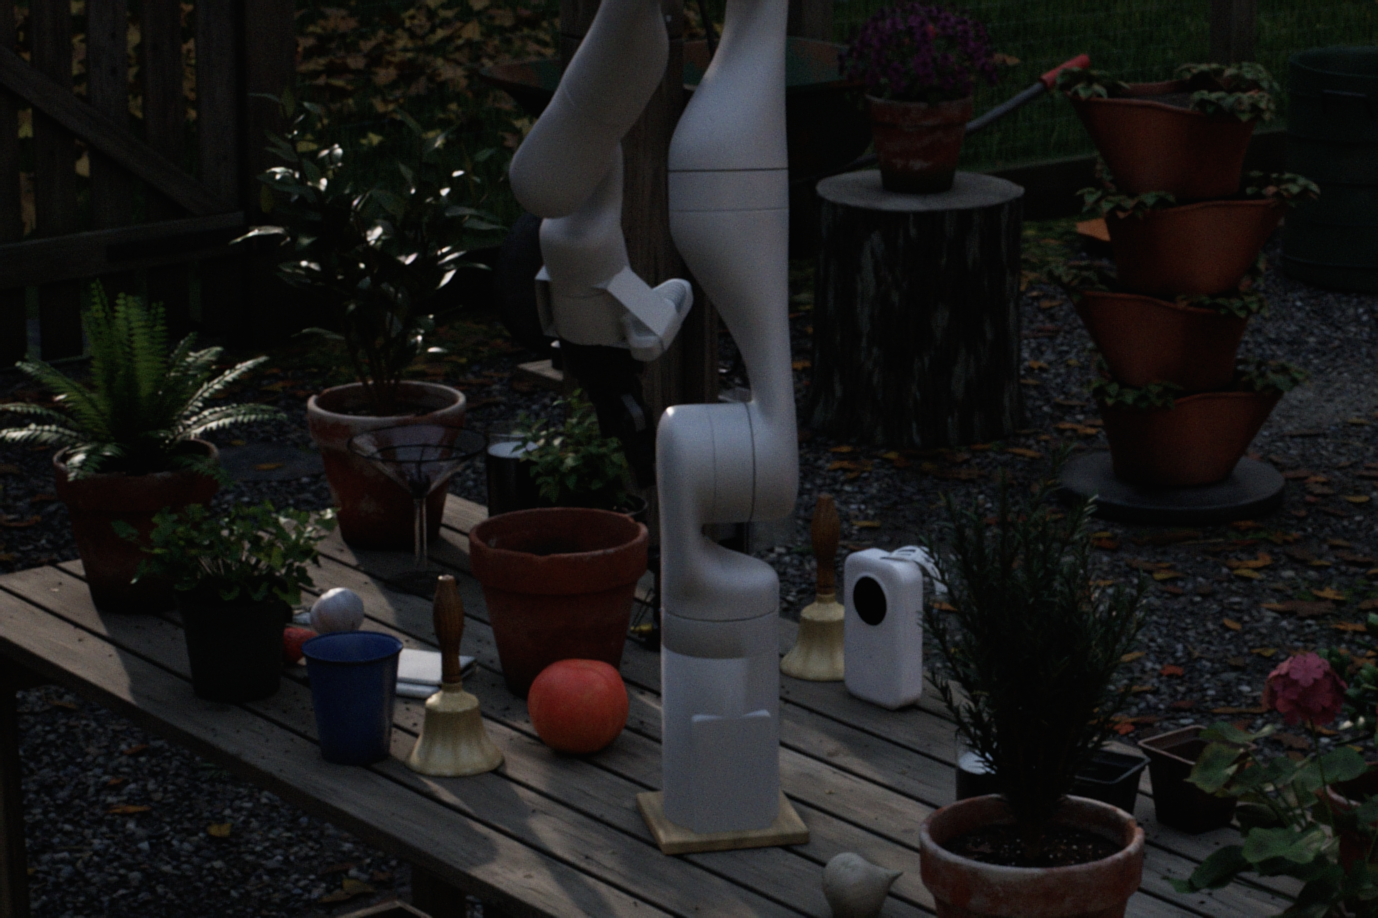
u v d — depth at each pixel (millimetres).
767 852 2974
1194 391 6880
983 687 2558
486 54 11493
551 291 3192
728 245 2888
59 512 6719
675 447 2900
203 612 3238
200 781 5409
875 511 6867
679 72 3689
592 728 3148
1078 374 7932
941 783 3140
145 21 7575
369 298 3698
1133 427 6832
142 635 3449
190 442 3575
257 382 7668
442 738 3120
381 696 3122
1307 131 8740
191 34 11816
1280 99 11125
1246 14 9764
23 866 3622
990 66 7260
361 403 3798
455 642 3115
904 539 6710
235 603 3276
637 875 2917
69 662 3366
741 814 2982
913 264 7236
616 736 3185
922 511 6892
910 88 7239
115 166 7600
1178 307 6767
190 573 3209
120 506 3450
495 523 3344
